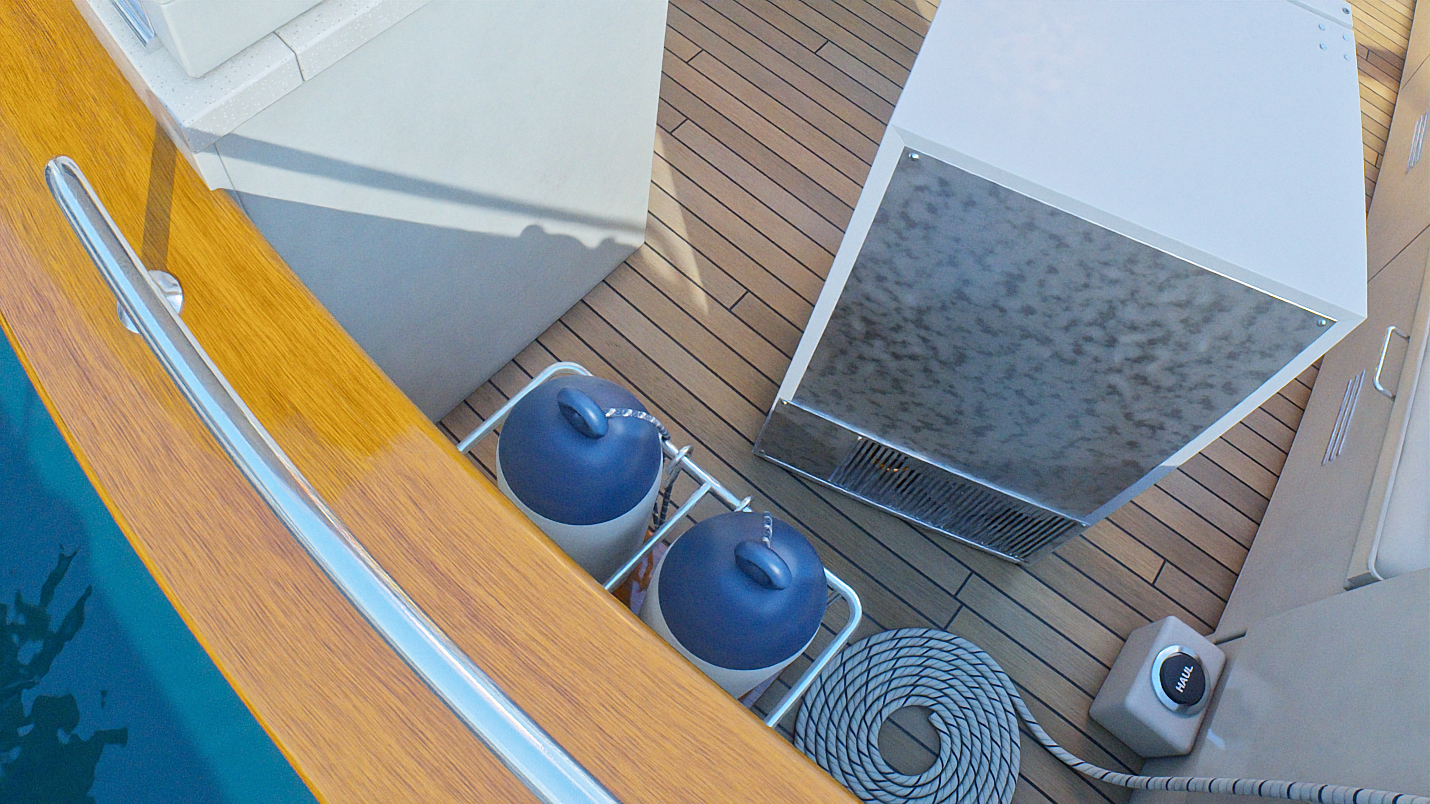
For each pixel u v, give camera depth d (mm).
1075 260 811
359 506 607
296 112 822
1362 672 784
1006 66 869
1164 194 770
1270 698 886
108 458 603
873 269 958
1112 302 821
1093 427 959
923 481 1215
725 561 787
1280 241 735
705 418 1460
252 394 658
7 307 676
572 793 319
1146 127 824
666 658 549
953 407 1059
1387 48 2157
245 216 775
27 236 726
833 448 1266
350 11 808
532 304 1450
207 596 544
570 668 539
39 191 760
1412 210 1461
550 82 1138
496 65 1031
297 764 478
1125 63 880
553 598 574
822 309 1050
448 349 1308
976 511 1245
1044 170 785
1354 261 719
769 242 1702
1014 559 1262
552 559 594
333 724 496
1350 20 949
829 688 1143
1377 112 1991
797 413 1242
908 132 812
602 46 1189
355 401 664
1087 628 1205
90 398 634
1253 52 902
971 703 1123
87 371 650
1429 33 1948
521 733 336
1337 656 832
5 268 701
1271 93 862
